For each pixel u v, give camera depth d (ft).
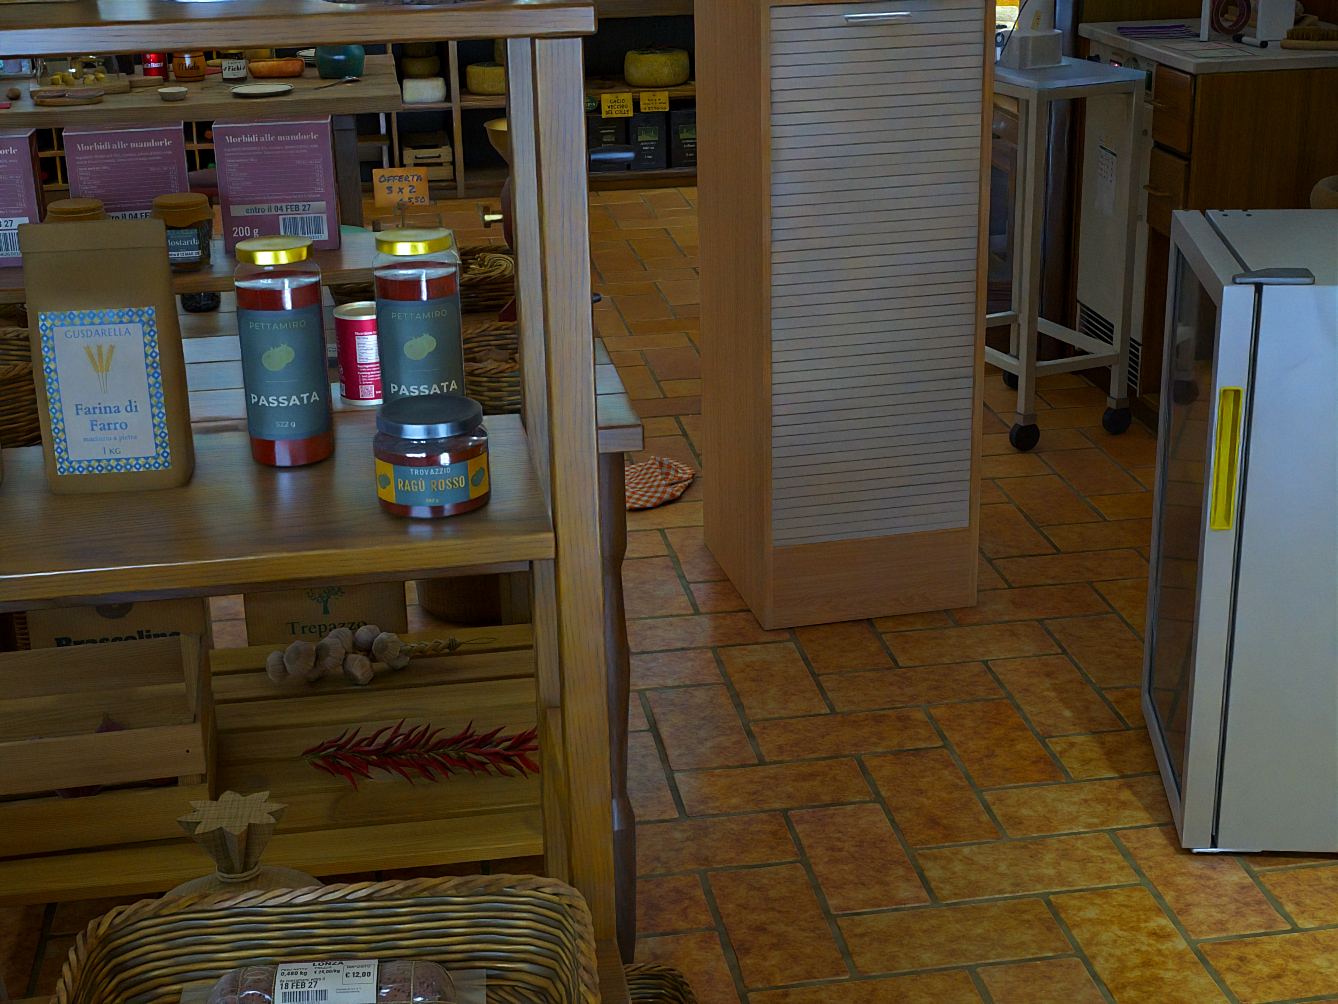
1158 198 14.787
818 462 11.900
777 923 9.058
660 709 11.160
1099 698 11.161
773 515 11.950
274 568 4.725
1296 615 9.031
